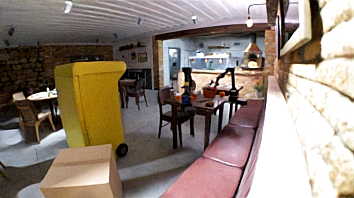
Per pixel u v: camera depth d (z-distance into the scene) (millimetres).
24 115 1780
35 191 968
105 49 7780
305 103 473
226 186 815
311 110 402
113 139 1700
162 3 2996
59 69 1397
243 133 1511
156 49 6186
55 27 3440
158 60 6229
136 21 4236
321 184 205
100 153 1078
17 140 1808
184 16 4016
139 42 6712
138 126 2815
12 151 1477
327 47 285
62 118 1647
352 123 153
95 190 751
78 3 2367
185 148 2055
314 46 387
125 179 1408
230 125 1749
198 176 928
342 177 146
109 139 1645
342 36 193
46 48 5036
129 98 5146
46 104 4308
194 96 1929
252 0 2577
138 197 1180
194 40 9094
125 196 1176
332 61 264
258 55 5761
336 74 233
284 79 1337
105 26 4465
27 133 2124
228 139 1413
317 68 371
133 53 7093
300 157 284
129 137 2366
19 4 1596
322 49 317
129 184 1340
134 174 1500
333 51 247
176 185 854
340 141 186
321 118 318
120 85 3821
